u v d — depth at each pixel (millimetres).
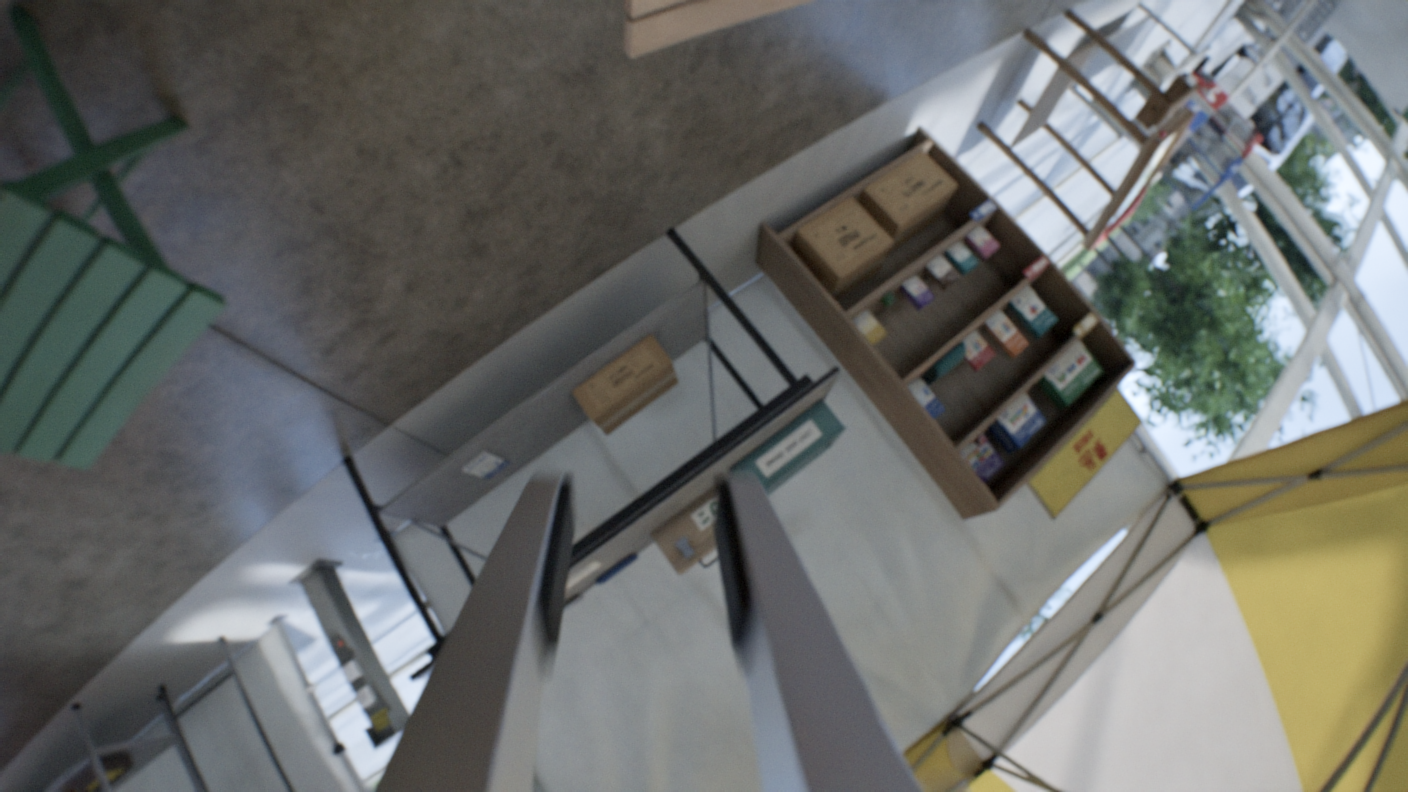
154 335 475
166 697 1873
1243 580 1792
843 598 2213
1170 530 2214
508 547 82
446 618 2236
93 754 1413
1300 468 1566
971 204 2334
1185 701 1608
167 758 2039
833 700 60
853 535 2290
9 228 281
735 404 2463
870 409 2444
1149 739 1592
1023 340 2130
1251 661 1543
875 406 2285
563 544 90
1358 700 1002
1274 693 1381
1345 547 1318
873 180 2259
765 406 1642
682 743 2105
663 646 2206
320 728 2097
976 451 2105
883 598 2206
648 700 2135
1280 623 1487
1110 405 1955
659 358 1870
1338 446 1376
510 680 60
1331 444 1403
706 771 2051
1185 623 1885
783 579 79
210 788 2015
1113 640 2100
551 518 91
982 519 2277
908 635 2170
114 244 379
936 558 2240
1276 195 3445
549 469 2403
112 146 446
